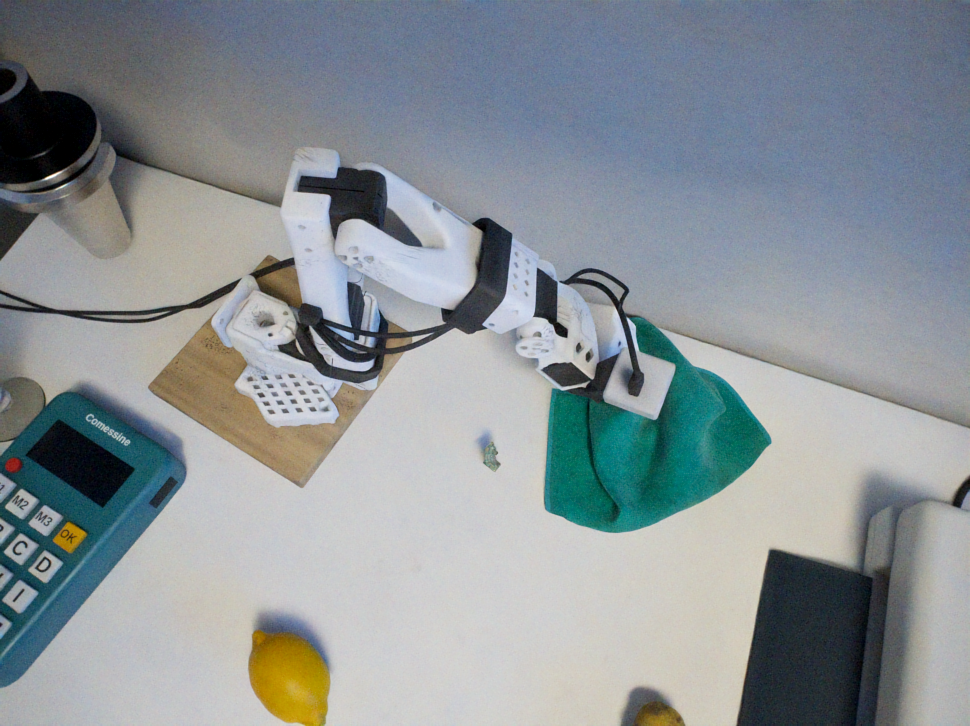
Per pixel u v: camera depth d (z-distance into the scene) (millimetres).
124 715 492
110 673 504
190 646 514
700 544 557
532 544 554
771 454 592
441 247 411
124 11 558
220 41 549
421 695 503
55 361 616
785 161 459
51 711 492
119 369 614
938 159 418
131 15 559
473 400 609
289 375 584
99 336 628
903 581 488
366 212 374
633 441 577
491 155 552
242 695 500
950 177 426
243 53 552
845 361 615
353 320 478
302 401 570
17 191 545
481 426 598
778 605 529
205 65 579
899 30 364
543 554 550
